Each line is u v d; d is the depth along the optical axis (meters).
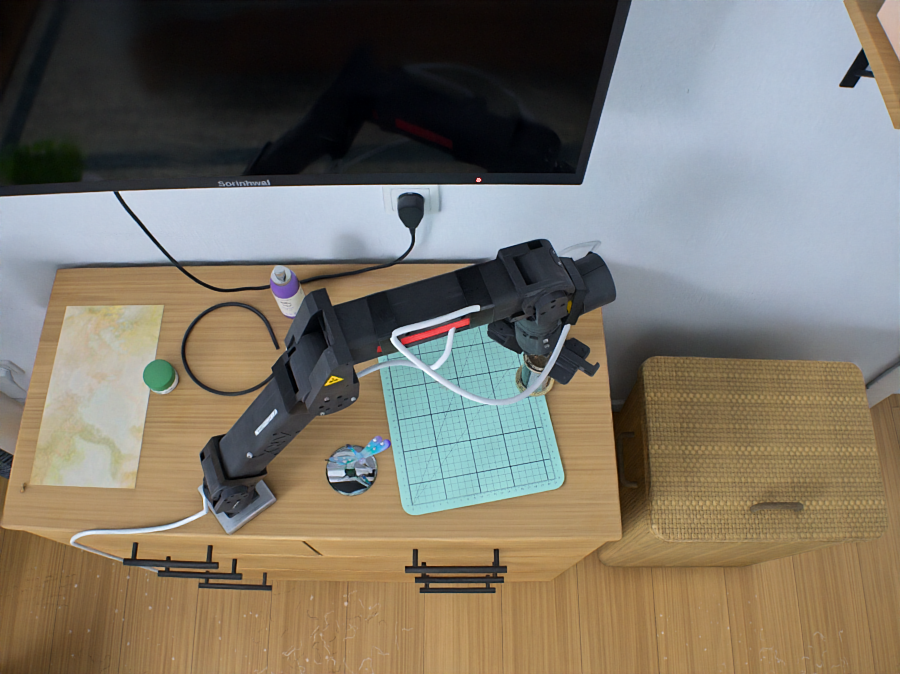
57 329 1.138
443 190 1.026
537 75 0.606
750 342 1.520
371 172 0.732
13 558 1.751
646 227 1.111
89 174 0.724
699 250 1.172
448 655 1.668
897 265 1.205
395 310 0.704
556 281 0.736
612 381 1.735
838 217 1.072
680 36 0.754
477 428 1.065
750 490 1.224
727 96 0.838
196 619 1.699
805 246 1.154
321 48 0.576
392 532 1.007
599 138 0.918
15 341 1.514
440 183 0.751
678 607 1.708
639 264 1.217
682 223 1.099
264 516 1.015
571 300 0.808
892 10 0.632
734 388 1.302
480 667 1.656
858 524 1.195
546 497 1.026
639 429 1.345
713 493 1.223
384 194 1.020
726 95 0.837
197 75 0.600
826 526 1.195
